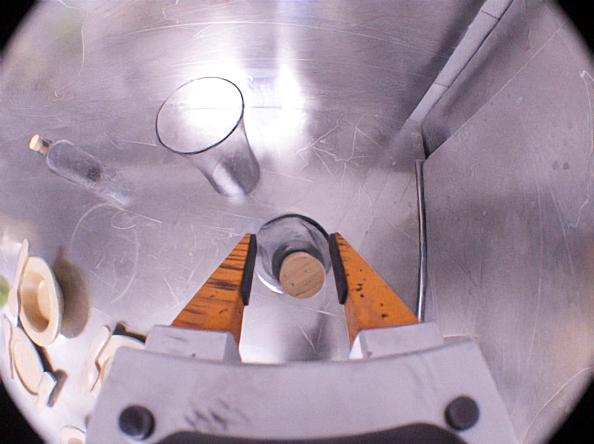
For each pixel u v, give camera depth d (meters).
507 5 0.097
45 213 0.231
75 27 0.112
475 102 0.164
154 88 0.214
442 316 0.174
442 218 0.193
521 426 0.062
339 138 0.249
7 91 0.145
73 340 0.198
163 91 0.221
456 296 0.160
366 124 0.253
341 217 0.231
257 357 0.203
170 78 0.202
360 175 0.240
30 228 0.226
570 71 0.054
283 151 0.245
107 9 0.108
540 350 0.072
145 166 0.243
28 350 0.177
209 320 0.064
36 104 0.191
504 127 0.113
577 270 0.060
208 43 0.164
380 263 0.222
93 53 0.148
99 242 0.224
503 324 0.104
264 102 0.248
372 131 0.251
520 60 0.102
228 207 0.233
